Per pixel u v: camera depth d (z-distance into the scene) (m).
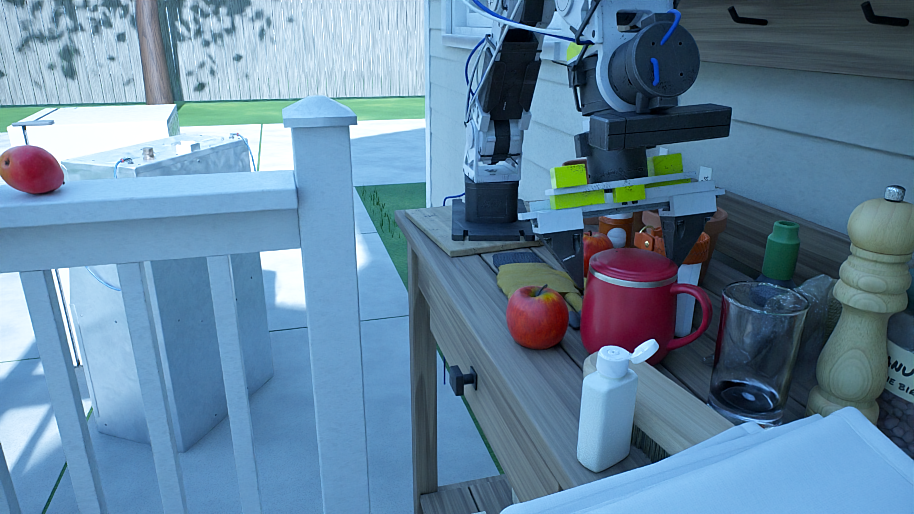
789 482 0.369
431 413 1.258
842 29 0.709
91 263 0.990
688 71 0.521
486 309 0.757
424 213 1.097
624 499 0.382
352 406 1.174
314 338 1.108
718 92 1.005
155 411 1.102
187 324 1.767
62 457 1.792
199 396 1.850
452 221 1.020
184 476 1.720
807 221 0.796
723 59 0.901
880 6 0.662
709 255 0.810
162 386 1.099
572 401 0.574
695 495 0.371
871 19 0.622
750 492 0.368
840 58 0.714
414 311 1.172
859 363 0.483
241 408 1.145
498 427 0.682
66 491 1.663
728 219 0.920
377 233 3.716
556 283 0.791
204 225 1.018
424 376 1.225
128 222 0.985
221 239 1.033
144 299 1.033
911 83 0.701
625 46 0.535
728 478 0.375
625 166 0.595
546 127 1.679
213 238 1.029
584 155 0.611
